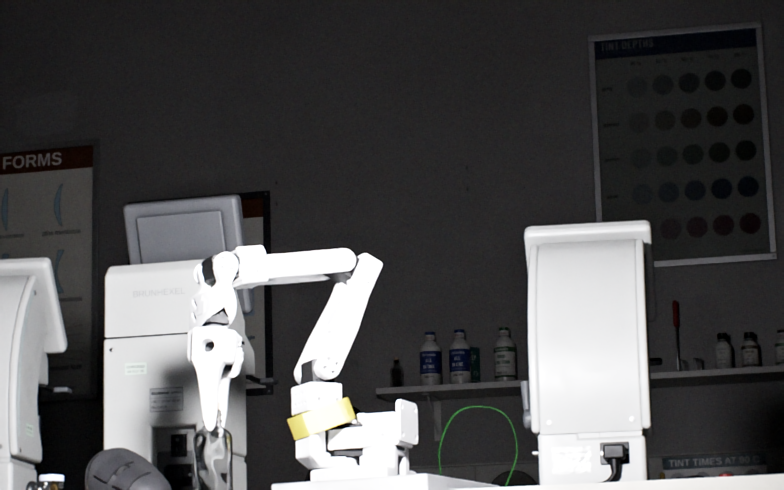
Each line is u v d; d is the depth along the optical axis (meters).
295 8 6.479
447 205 6.241
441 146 6.281
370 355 6.207
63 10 6.669
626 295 2.408
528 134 6.224
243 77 6.476
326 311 2.151
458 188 6.243
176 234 2.603
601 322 2.395
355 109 6.368
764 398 5.910
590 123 6.186
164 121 6.510
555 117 6.215
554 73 6.242
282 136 6.407
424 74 6.338
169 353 2.496
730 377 5.805
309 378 2.103
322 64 6.422
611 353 2.380
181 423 2.476
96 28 6.628
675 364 5.989
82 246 6.487
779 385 5.907
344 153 6.349
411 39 6.370
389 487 1.993
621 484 1.912
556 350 2.391
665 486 1.902
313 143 6.379
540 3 6.295
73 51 6.632
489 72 6.290
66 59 6.632
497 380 5.943
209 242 2.594
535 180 6.192
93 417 6.376
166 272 2.518
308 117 6.399
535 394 2.383
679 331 6.004
